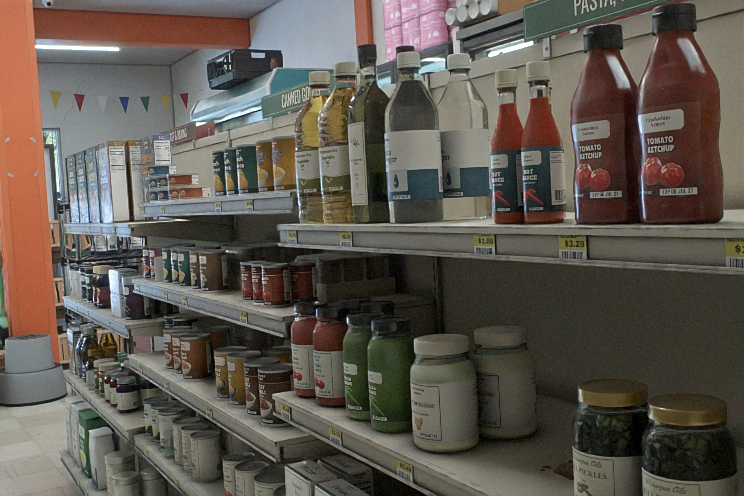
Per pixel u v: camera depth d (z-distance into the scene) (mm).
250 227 2711
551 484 1033
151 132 12042
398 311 1734
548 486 1027
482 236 1040
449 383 1172
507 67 1515
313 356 1500
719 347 1166
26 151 5735
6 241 5687
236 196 1873
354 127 1364
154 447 2536
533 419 1242
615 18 1362
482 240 1041
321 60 7891
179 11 8860
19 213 5723
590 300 1380
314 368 1498
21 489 3720
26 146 5734
